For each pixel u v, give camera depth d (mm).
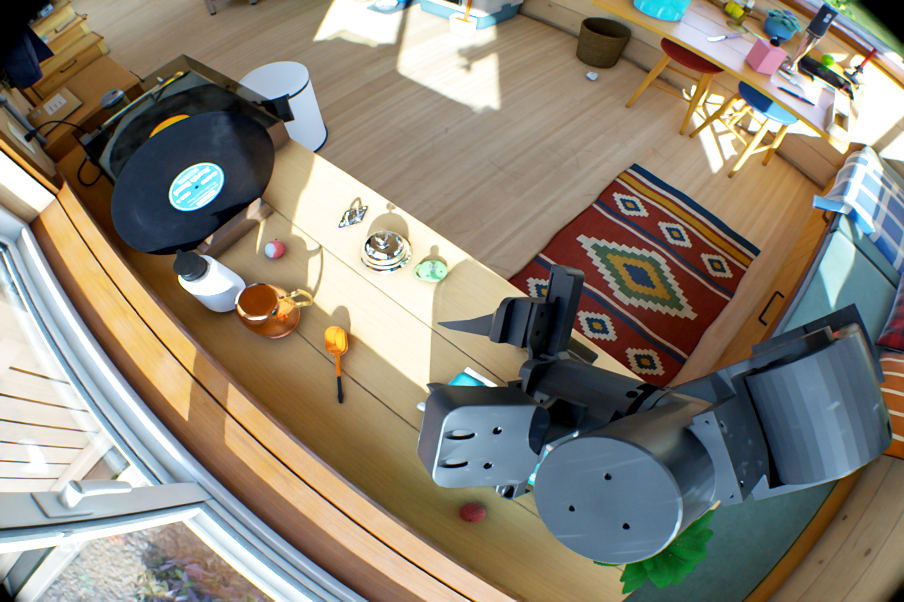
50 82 2011
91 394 529
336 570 515
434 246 823
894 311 1113
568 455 169
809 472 150
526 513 682
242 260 810
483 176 1805
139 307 622
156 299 631
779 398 163
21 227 636
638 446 149
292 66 1467
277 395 735
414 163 1821
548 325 270
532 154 1848
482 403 194
